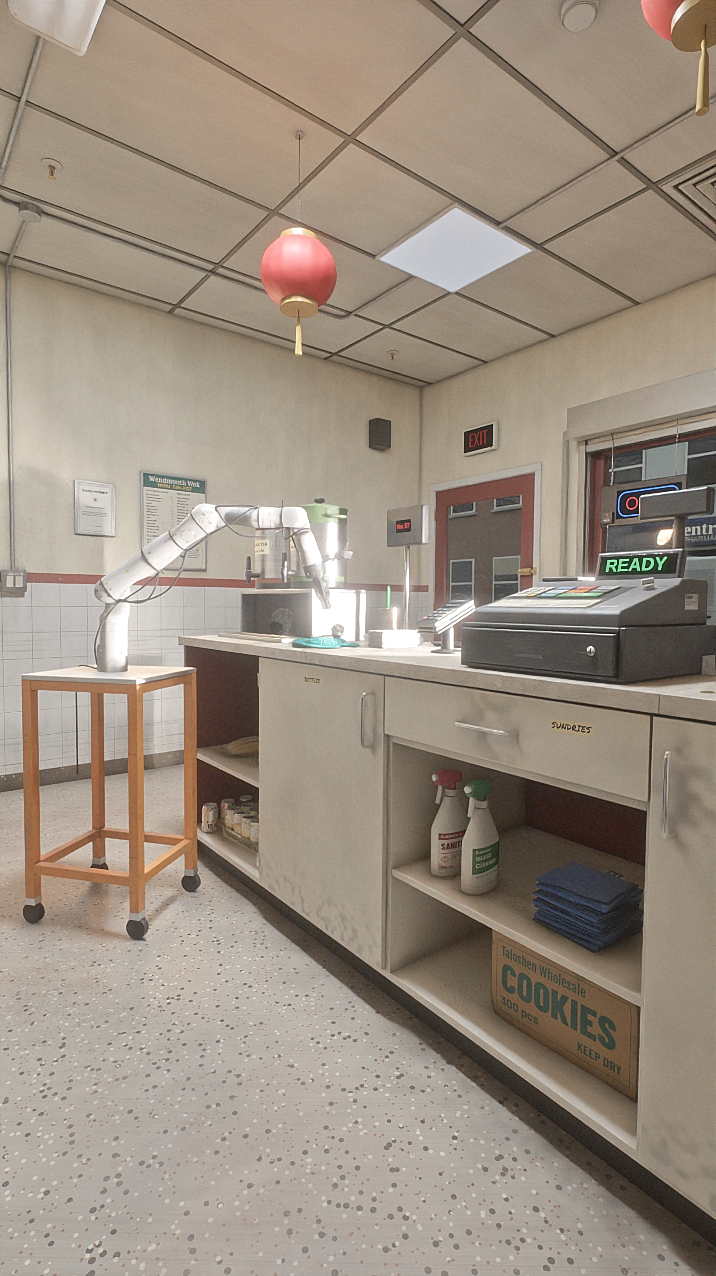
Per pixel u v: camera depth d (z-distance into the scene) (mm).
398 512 2320
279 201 2928
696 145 2552
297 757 1972
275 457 4594
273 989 1787
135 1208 1139
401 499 5355
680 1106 1046
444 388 5220
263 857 2162
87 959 1929
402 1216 1128
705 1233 1091
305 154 2620
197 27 2045
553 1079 1298
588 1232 1102
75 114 2415
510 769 1333
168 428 4101
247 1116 1345
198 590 4277
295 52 2135
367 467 5116
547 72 2207
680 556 1363
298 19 2014
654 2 1356
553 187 2815
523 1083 1395
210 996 1753
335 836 1818
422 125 2456
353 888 1755
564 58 2150
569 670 1234
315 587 2235
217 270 3541
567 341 4296
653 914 1074
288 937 2066
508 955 1462
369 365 4926
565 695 1197
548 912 1344
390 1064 1500
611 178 2753
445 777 1606
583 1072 1318
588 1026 1313
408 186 2816
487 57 2148
